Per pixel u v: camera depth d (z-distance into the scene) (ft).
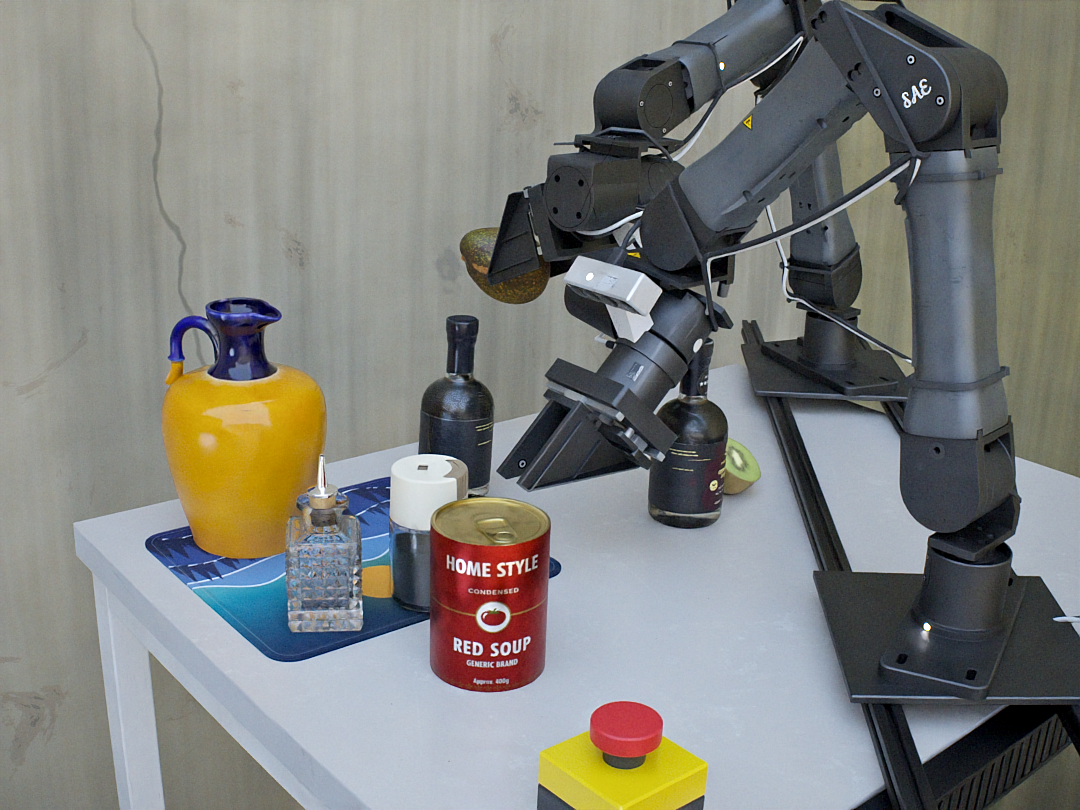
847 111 2.895
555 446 3.245
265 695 2.752
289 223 4.601
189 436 3.255
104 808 4.597
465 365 3.757
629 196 3.710
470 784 2.462
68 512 4.272
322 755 2.540
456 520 2.846
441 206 5.023
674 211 3.275
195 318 3.417
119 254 4.201
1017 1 5.553
